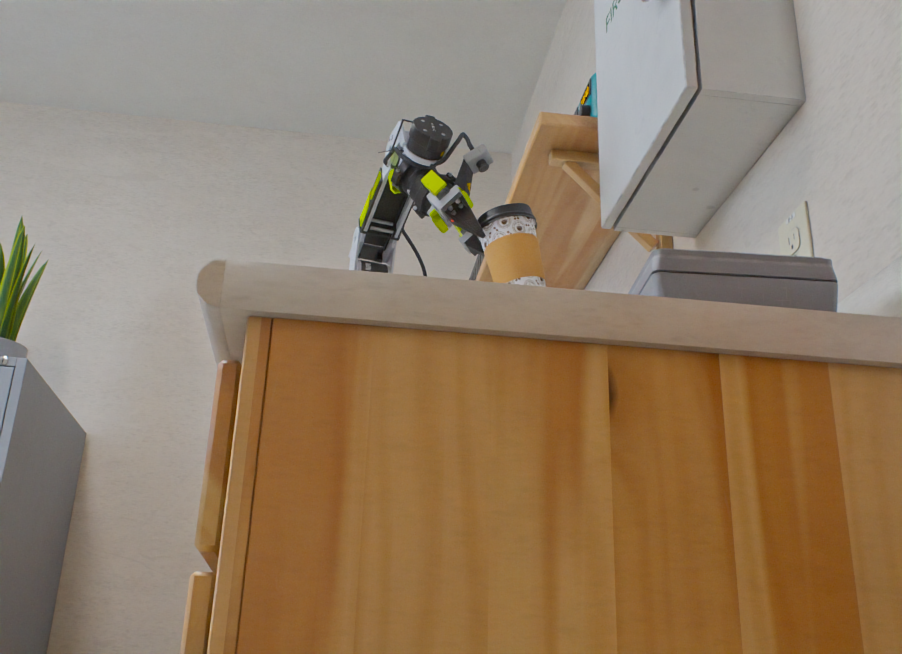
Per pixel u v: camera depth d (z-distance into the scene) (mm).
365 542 666
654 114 1241
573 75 2414
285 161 3146
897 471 739
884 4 990
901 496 732
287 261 3013
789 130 1184
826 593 695
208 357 2863
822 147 1097
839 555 707
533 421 715
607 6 1528
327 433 691
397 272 3048
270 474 675
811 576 699
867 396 760
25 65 2912
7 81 2990
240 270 719
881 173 970
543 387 727
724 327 755
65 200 2992
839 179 1053
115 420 2756
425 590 659
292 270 725
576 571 678
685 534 698
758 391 749
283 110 3083
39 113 3094
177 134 3131
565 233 1886
